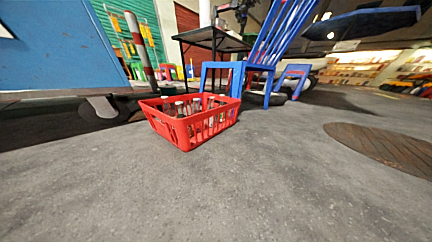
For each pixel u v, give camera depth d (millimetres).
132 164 338
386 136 611
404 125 803
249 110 919
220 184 294
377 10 2192
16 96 307
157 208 235
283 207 251
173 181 294
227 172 331
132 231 200
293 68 1260
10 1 247
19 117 573
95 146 403
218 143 464
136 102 941
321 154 437
